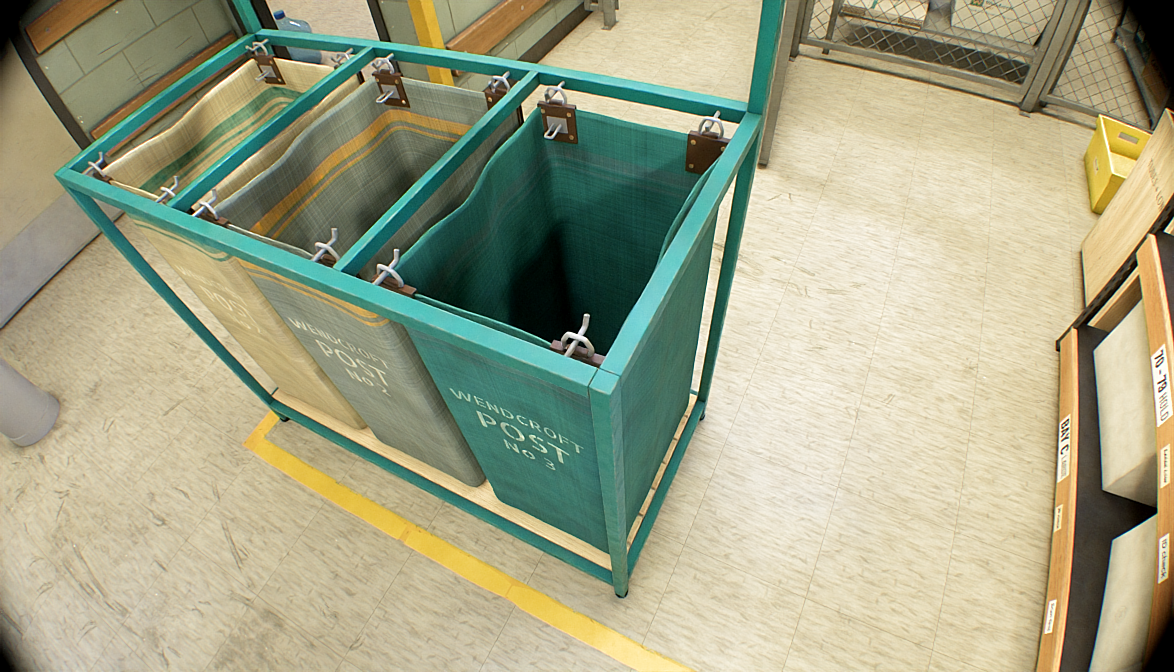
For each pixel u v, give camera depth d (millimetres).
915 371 1601
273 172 927
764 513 1402
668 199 974
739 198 941
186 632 1325
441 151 1155
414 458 1440
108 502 1558
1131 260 1281
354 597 1359
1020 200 1988
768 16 694
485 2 2311
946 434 1477
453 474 1361
